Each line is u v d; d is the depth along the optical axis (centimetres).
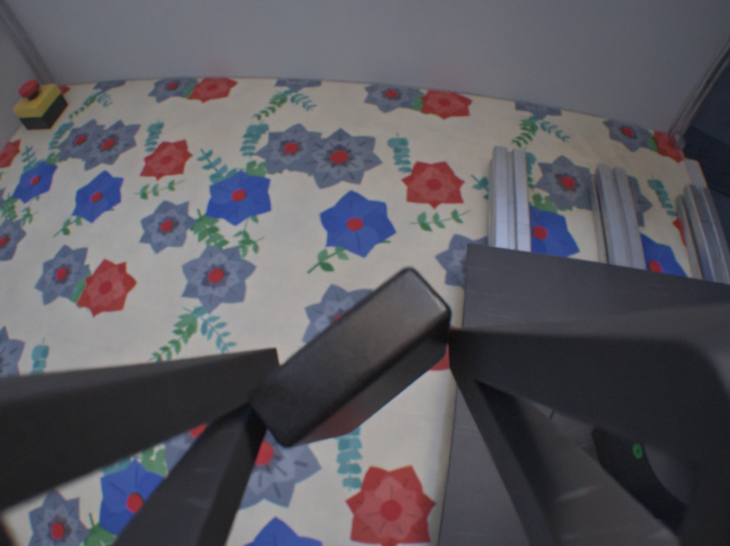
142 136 61.6
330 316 45.8
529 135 58.6
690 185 48.7
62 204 55.7
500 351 6.5
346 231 51.1
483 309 40.5
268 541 34.8
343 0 53.2
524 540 30.1
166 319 46.1
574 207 52.0
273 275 48.5
